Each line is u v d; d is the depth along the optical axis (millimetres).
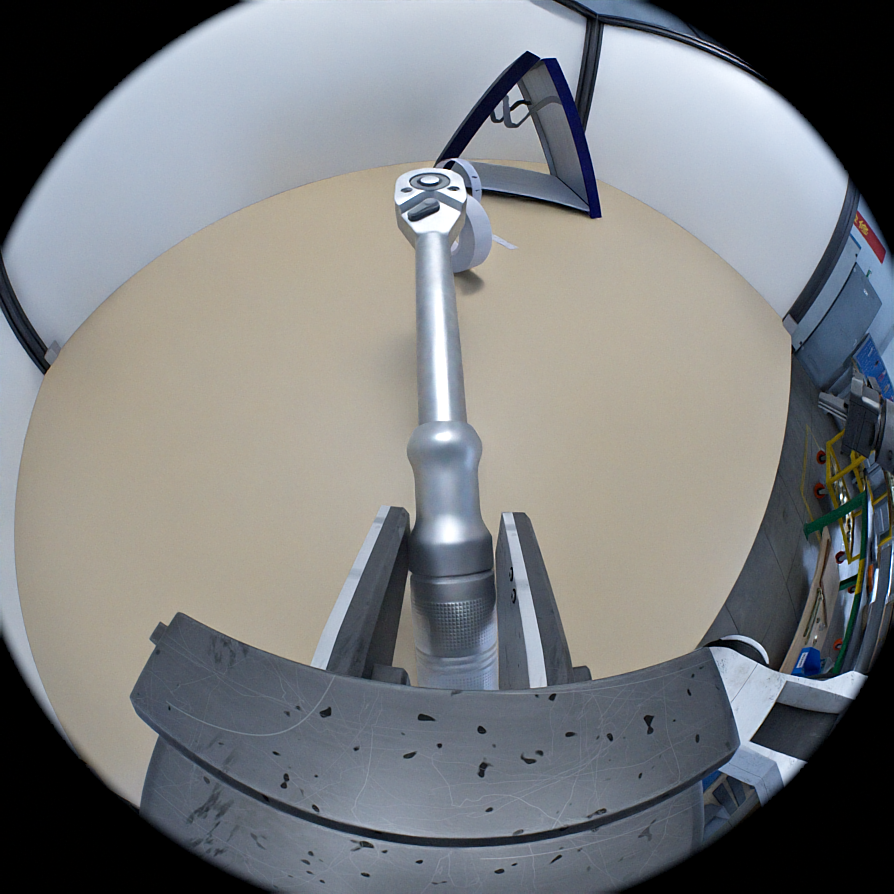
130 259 288
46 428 146
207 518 135
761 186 205
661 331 231
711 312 275
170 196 260
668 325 239
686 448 171
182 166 226
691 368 211
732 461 168
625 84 270
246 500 143
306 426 166
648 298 259
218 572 122
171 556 121
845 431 121
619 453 166
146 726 51
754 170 188
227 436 160
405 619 122
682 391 196
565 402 182
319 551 134
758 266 371
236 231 328
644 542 141
